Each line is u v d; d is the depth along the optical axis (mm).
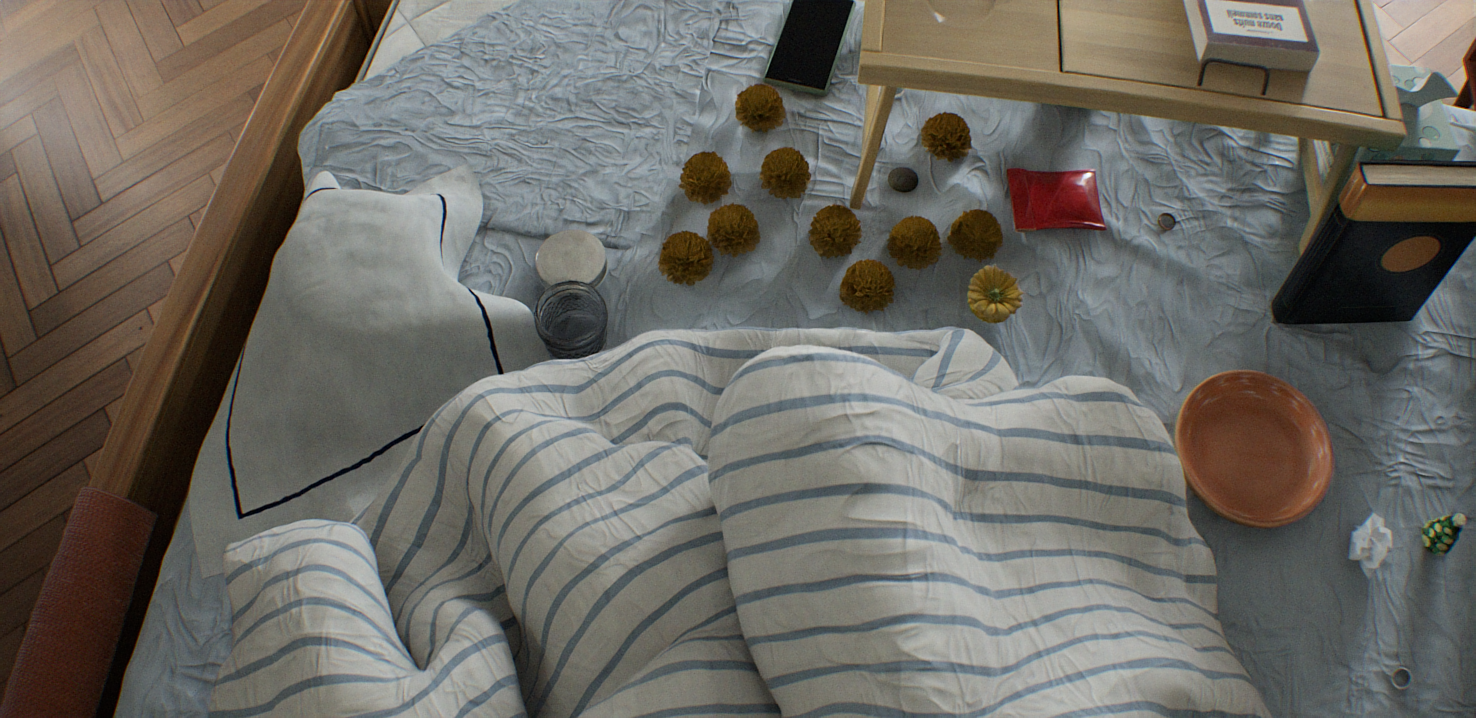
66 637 1112
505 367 1177
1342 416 1142
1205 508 1099
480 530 1029
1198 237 1247
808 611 814
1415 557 1066
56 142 2052
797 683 813
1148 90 1033
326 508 1110
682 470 973
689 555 905
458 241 1231
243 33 2163
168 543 1320
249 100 2080
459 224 1232
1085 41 1064
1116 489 958
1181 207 1266
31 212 1975
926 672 759
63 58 2159
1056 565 907
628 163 1298
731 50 1381
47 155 2038
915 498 827
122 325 1855
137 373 1270
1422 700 996
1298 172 1288
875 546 799
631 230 1258
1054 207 1249
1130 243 1240
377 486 1123
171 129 2054
